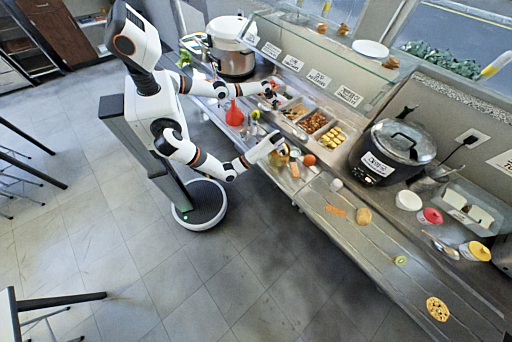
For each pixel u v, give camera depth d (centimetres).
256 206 191.9
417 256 91.9
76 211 181.3
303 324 141.7
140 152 85.8
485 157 93.7
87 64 314.9
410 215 97.8
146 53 51.9
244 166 88.1
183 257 163.3
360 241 94.6
